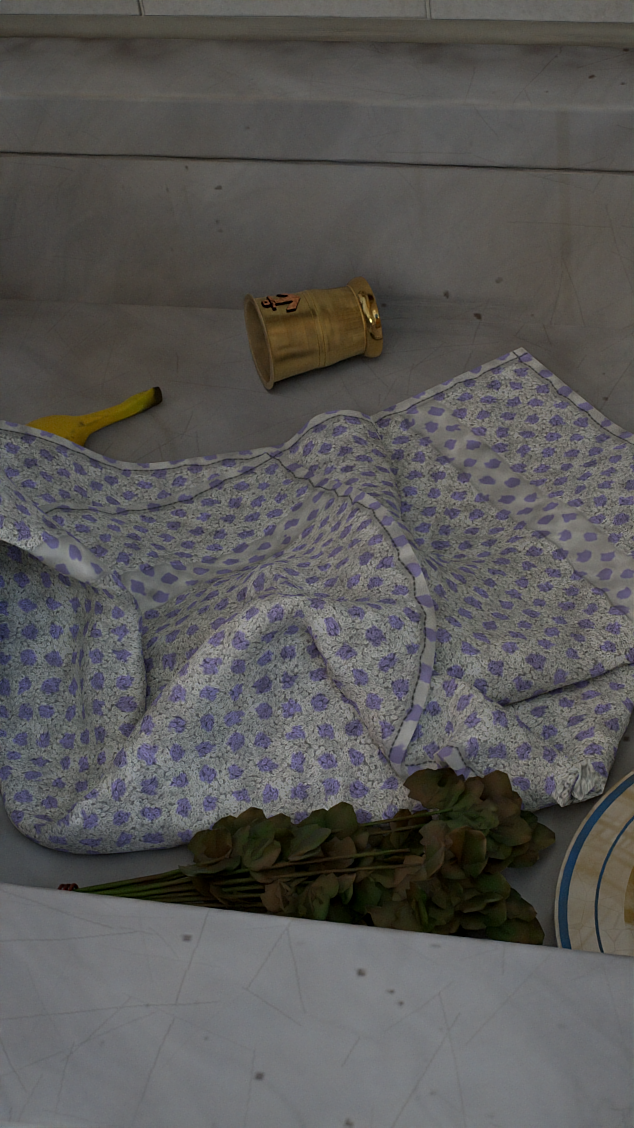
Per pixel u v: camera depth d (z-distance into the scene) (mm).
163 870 852
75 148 1075
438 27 1055
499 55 1034
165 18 1086
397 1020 635
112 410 1056
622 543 930
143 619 925
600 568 922
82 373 1100
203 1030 639
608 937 782
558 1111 605
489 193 1039
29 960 666
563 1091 610
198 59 1063
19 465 992
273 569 888
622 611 894
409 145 1029
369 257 1083
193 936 666
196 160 1064
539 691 869
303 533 955
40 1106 625
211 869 806
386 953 653
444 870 780
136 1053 636
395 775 844
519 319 1090
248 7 1063
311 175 1054
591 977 638
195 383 1083
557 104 997
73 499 989
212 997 648
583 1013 629
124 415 1057
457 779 824
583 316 1079
